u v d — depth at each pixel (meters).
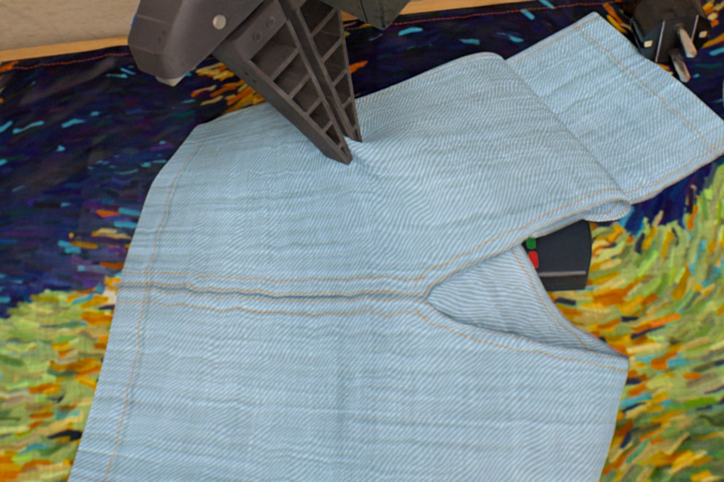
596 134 0.595
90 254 0.570
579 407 0.468
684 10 0.602
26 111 0.640
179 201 0.566
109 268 0.565
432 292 0.484
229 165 0.560
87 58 0.664
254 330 0.515
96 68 0.657
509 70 0.594
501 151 0.512
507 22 0.658
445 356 0.477
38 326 0.548
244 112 0.601
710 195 0.568
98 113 0.633
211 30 0.397
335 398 0.490
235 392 0.508
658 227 0.559
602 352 0.512
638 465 0.481
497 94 0.562
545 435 0.462
